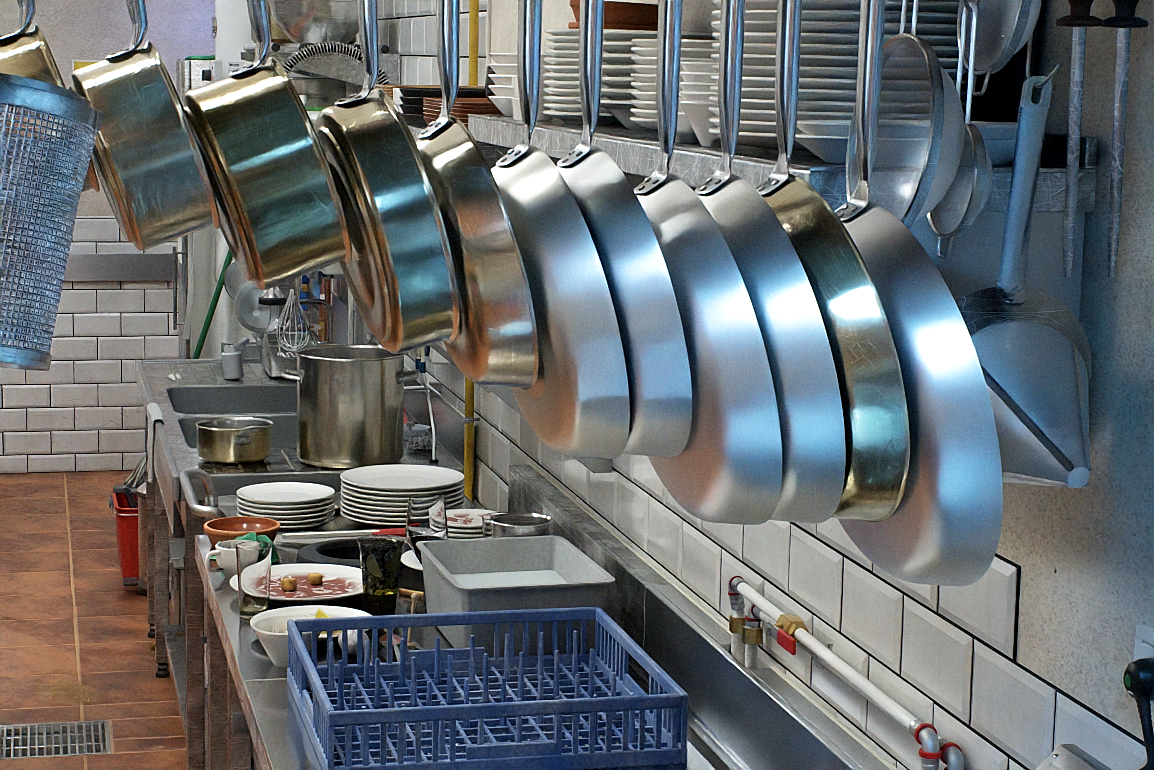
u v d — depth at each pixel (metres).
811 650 2.796
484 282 1.765
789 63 1.896
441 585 3.644
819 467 1.833
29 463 9.585
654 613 3.483
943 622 2.498
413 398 5.897
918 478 1.853
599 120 3.147
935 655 2.515
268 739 3.117
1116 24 1.959
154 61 1.745
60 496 9.104
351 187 1.760
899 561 1.949
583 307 1.764
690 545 3.458
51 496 9.101
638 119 2.738
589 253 1.764
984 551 1.880
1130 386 2.070
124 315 9.583
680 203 1.838
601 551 3.806
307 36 6.136
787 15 1.891
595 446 1.849
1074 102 1.971
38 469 9.596
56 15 9.336
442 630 3.682
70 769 5.665
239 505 4.661
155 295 9.600
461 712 2.954
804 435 1.813
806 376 1.795
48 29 9.337
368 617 3.410
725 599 3.287
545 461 4.444
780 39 1.899
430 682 3.127
